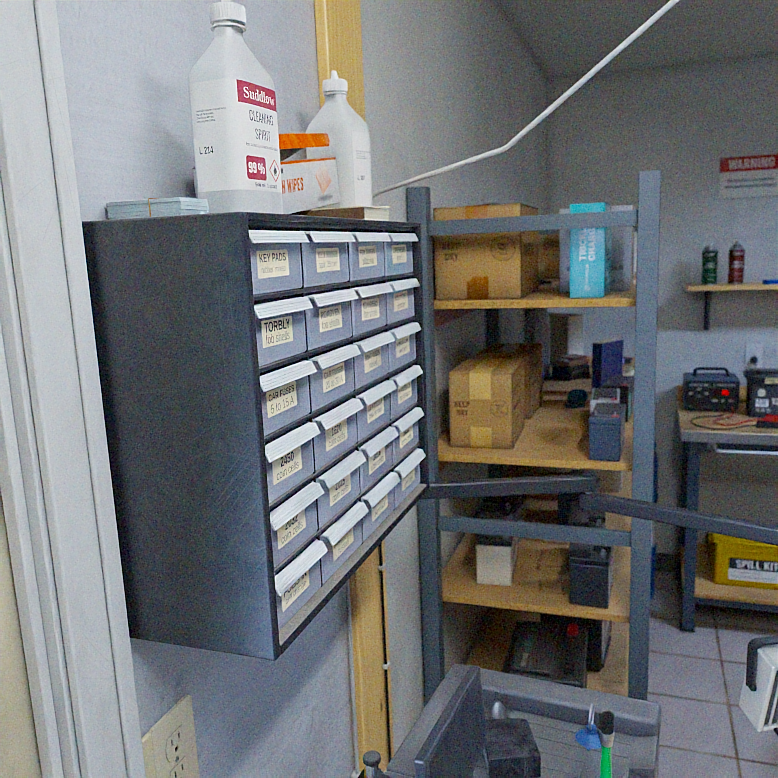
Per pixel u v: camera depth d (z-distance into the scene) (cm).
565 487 130.5
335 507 86.0
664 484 371.3
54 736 66.9
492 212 156.8
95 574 68.0
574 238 152.0
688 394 333.5
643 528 151.1
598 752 105.1
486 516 185.7
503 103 252.6
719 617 332.2
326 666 121.4
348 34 119.2
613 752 105.0
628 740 107.4
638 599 154.2
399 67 149.2
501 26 246.3
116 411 68.3
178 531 68.6
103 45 69.1
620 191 352.1
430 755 72.2
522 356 193.1
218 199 70.2
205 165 70.1
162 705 79.9
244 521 66.0
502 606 168.9
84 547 66.6
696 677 287.7
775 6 255.4
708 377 334.6
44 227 61.3
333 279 86.0
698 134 337.0
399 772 98.8
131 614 72.3
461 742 80.1
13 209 58.6
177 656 82.3
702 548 361.9
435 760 73.2
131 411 67.7
